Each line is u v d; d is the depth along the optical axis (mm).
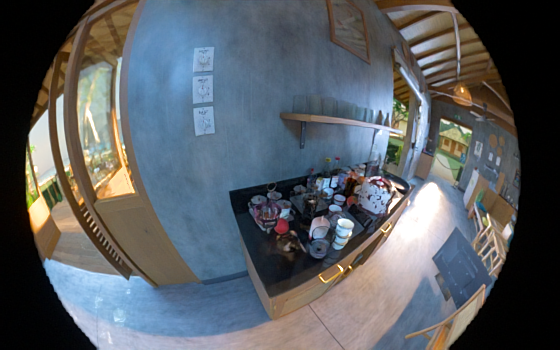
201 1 247
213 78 477
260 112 627
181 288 860
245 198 754
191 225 693
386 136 1250
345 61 684
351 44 631
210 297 855
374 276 961
